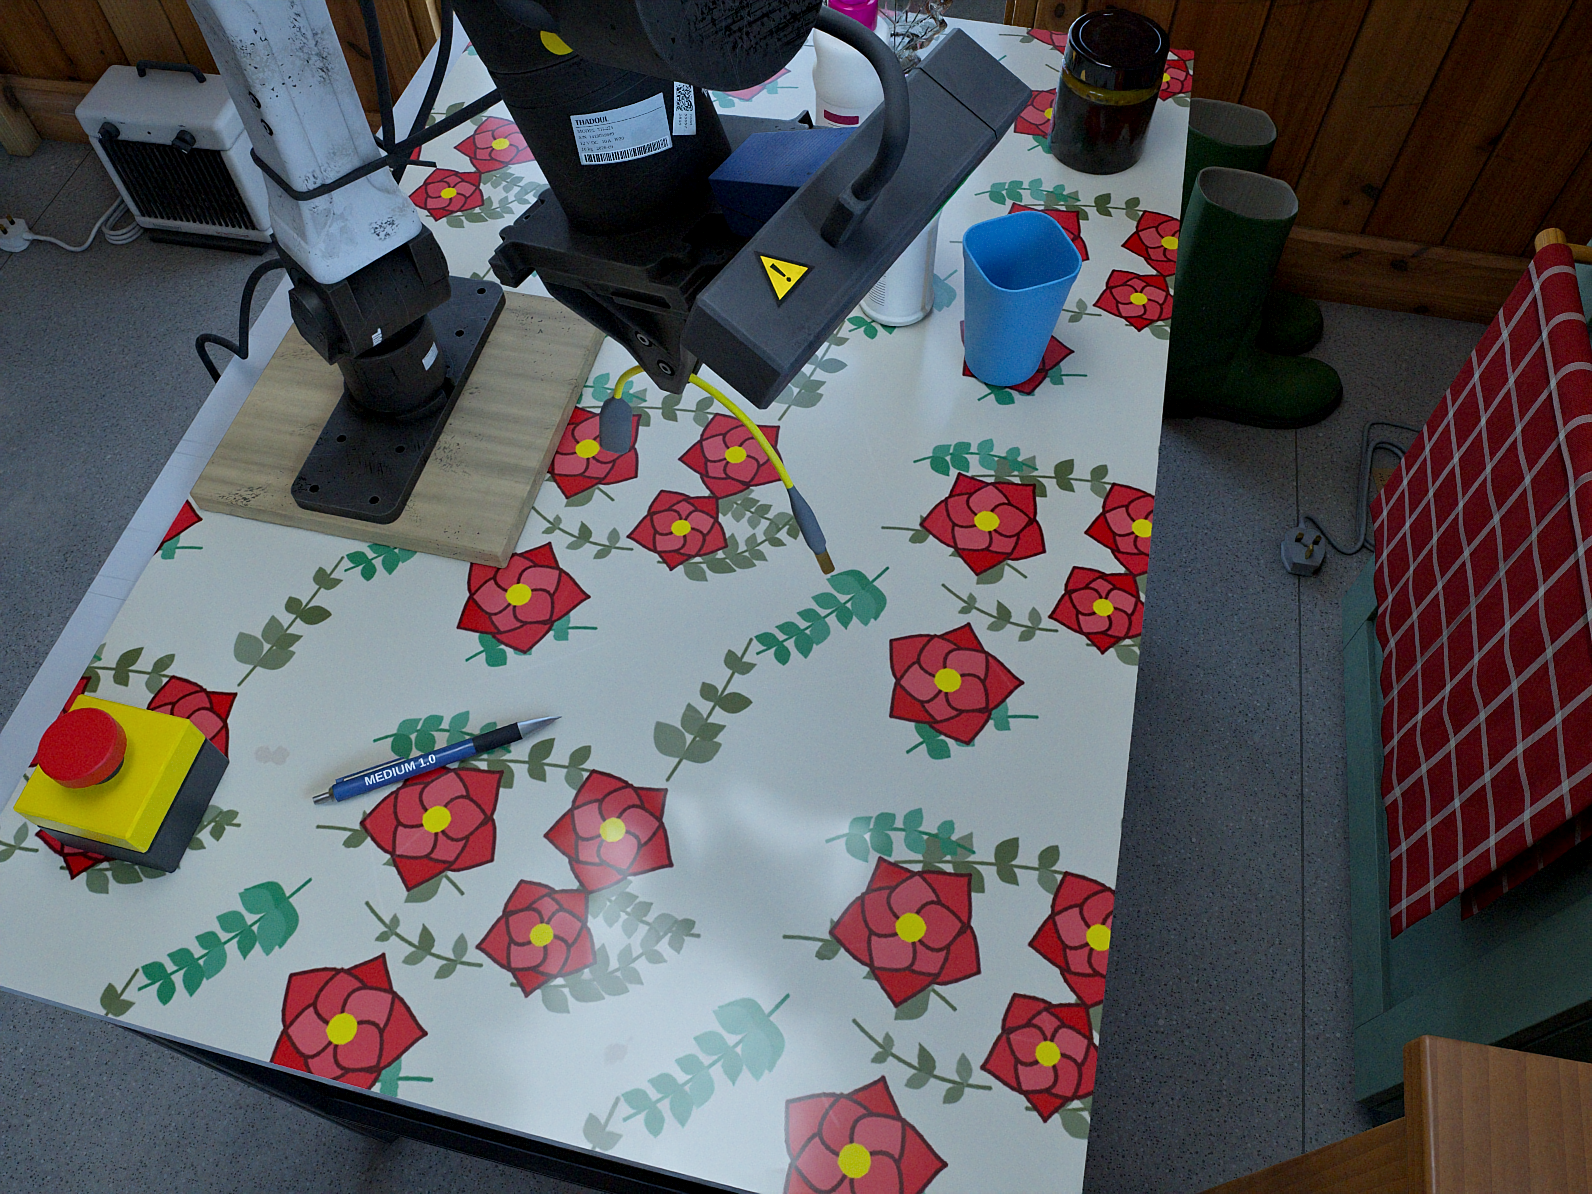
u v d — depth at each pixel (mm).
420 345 729
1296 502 1616
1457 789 916
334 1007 601
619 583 730
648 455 781
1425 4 1420
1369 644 1324
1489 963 933
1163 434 1678
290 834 649
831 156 322
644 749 673
